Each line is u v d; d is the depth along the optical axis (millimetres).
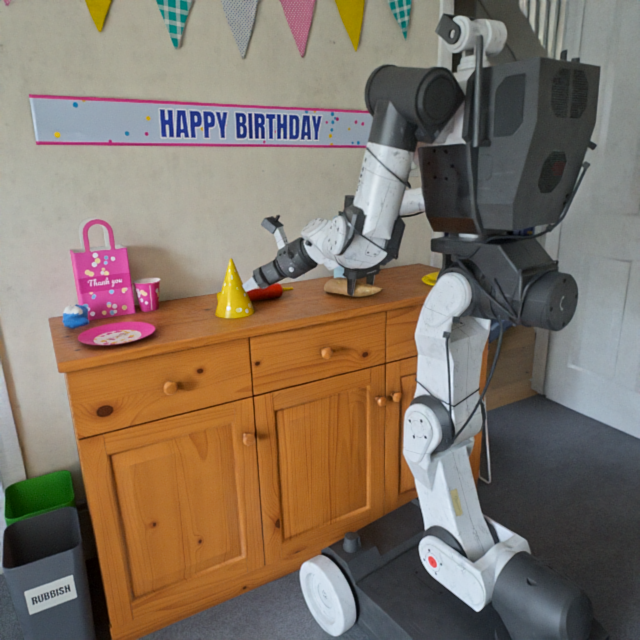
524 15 3934
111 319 1459
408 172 963
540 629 1110
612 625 1441
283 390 1463
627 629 1427
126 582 1372
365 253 1036
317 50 1711
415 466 1319
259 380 1418
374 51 1811
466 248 1083
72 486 1522
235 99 1622
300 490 1581
